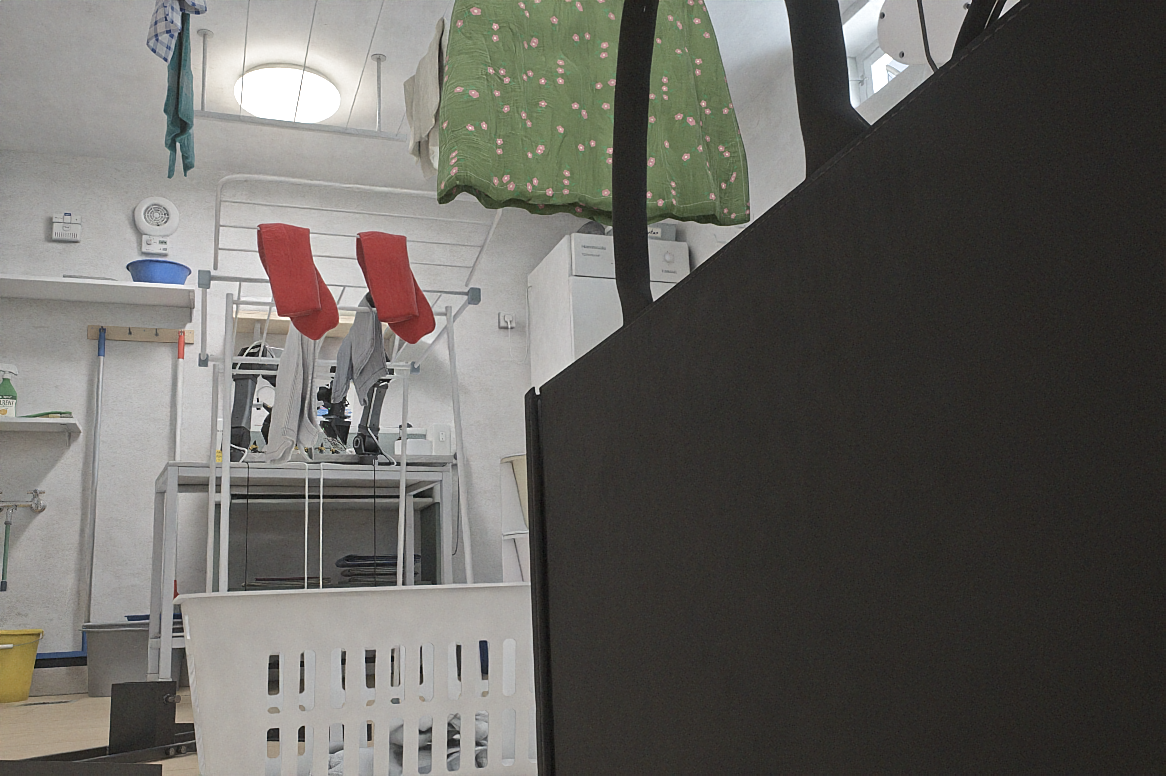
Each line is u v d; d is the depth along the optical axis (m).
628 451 0.383
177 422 4.317
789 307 0.270
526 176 1.689
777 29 3.726
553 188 1.691
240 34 3.602
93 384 4.294
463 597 1.295
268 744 2.032
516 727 1.308
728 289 0.305
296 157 4.572
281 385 2.454
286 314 1.867
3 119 4.118
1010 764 0.188
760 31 3.734
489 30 1.721
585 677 0.427
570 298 4.434
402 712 1.254
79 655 4.019
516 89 1.711
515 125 1.701
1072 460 0.176
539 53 1.754
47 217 4.370
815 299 0.257
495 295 4.993
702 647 0.317
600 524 0.413
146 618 3.855
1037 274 0.184
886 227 0.229
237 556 4.344
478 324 4.932
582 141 1.730
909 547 0.219
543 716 0.473
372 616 1.249
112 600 4.149
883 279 0.229
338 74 3.895
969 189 0.202
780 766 0.269
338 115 4.211
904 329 0.222
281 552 4.408
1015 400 0.189
